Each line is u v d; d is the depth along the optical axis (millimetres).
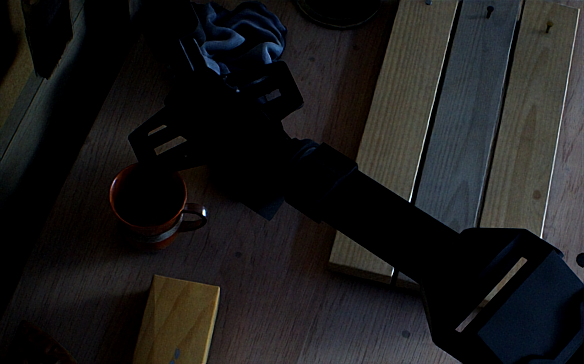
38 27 993
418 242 922
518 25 1545
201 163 1111
